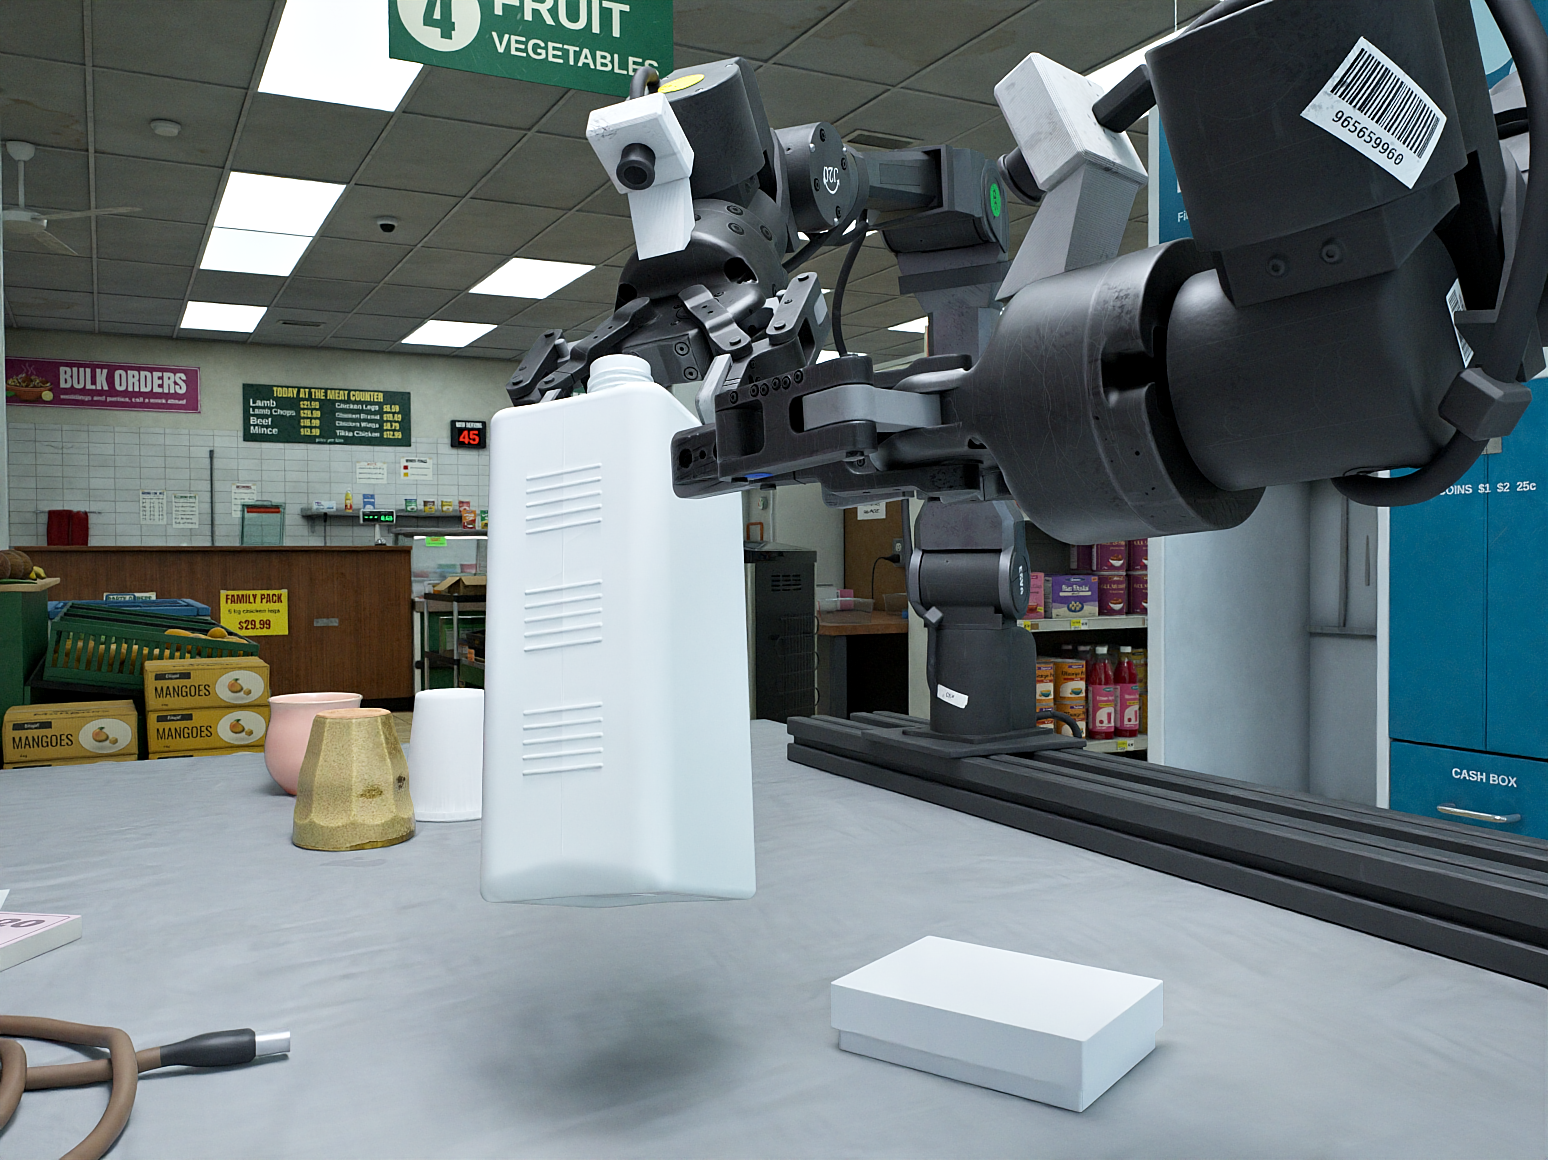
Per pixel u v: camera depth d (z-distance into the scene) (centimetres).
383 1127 42.6
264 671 350.2
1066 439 32.1
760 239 60.4
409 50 336.0
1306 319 28.6
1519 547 165.2
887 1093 45.0
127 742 335.5
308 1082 46.3
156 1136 42.0
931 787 97.9
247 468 1172.6
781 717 325.0
